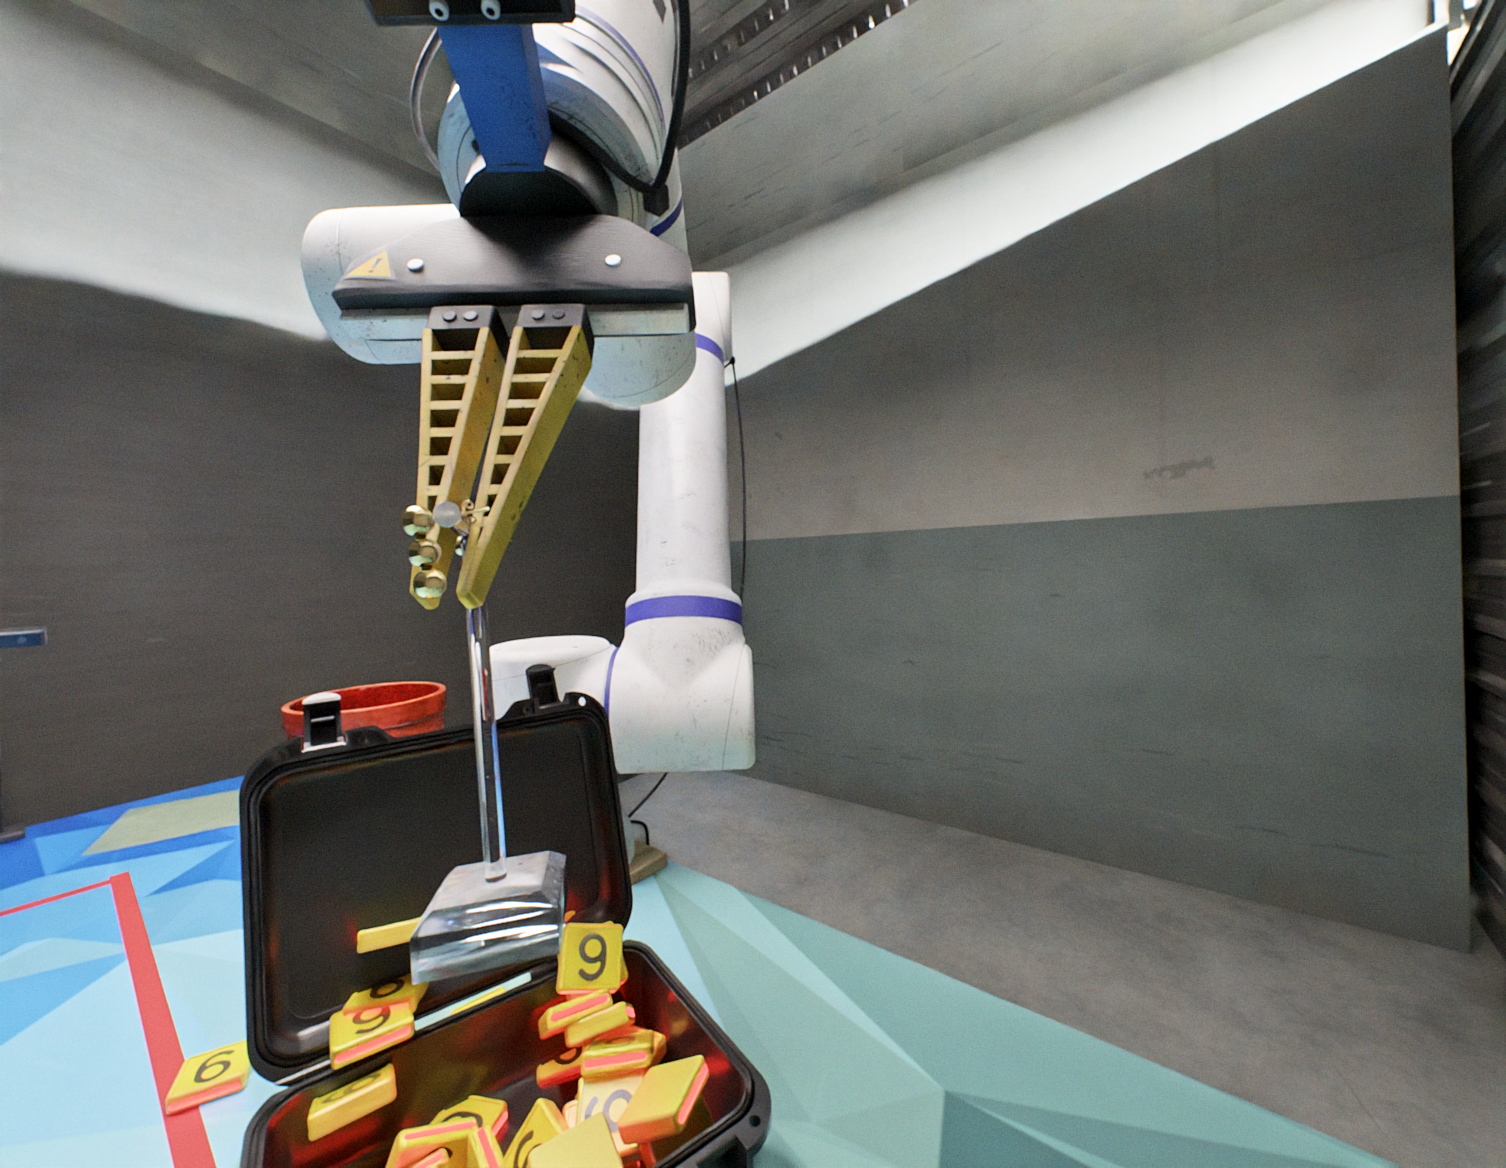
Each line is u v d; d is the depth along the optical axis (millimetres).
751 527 3029
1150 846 2024
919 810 2525
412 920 435
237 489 1885
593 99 240
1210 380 1889
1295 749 1792
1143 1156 392
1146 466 1999
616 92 251
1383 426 1660
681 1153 336
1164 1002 1463
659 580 767
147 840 927
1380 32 1641
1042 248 2173
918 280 2459
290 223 2011
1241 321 1839
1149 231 1975
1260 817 1846
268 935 414
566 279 221
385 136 2253
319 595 2053
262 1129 360
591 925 488
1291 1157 388
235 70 1905
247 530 1903
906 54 2462
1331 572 1733
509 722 517
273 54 1984
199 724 1802
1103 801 2106
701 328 894
